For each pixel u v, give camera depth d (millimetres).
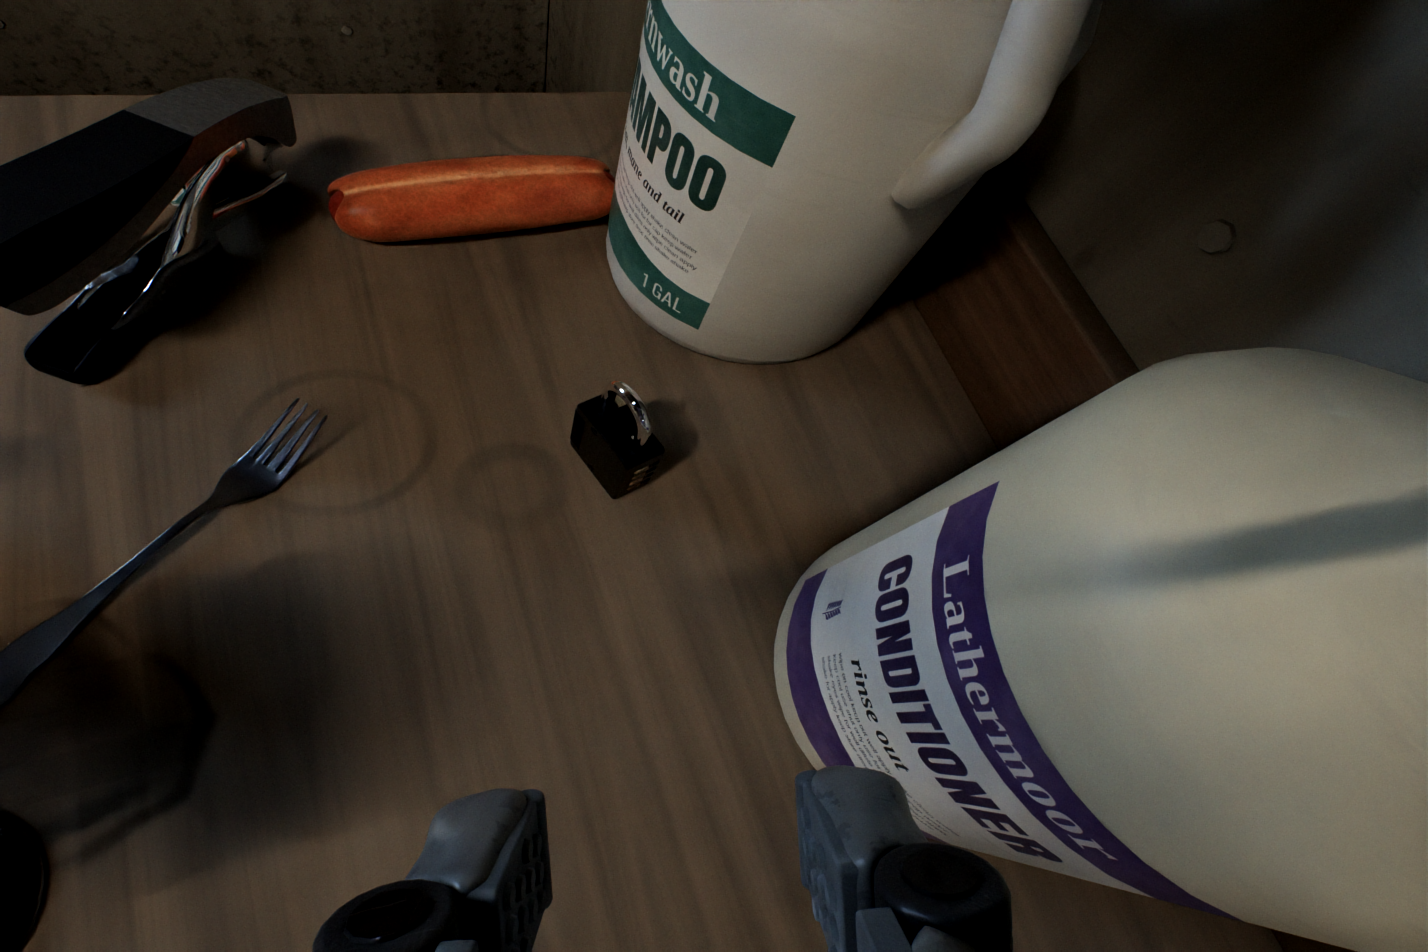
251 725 263
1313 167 255
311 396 324
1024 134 217
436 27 1070
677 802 286
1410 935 122
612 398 291
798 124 237
